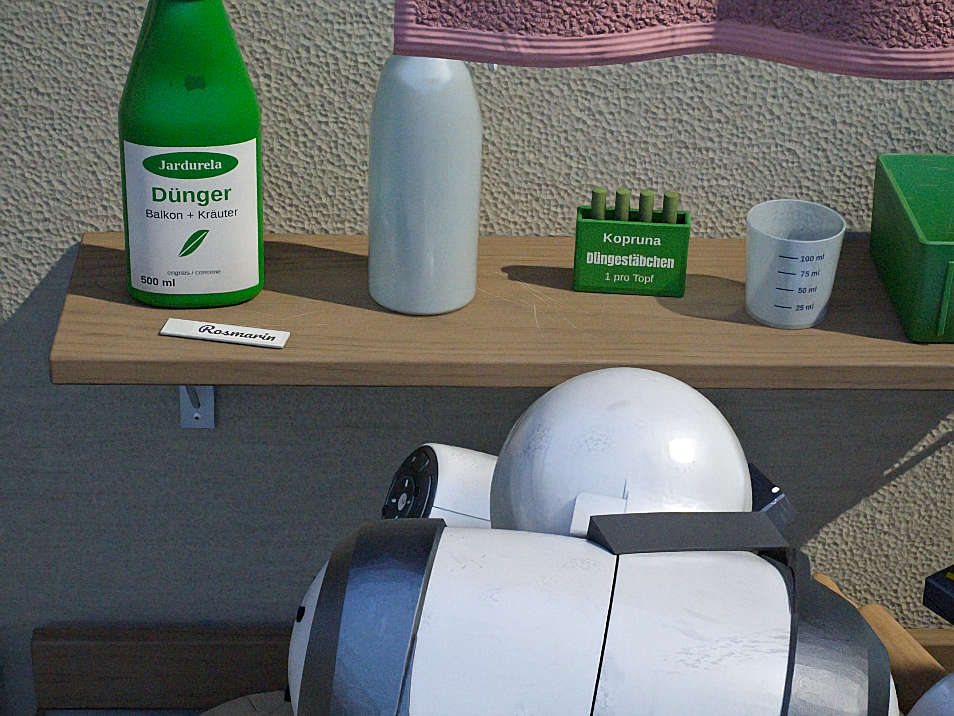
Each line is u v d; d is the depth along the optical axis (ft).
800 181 4.499
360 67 4.330
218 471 4.800
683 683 2.320
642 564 2.428
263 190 4.457
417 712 2.328
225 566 4.930
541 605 2.357
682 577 2.417
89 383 4.033
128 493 4.819
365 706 2.337
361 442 4.777
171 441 4.755
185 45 3.920
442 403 4.735
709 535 2.539
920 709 4.203
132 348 4.038
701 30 2.562
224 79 3.972
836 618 2.411
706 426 2.628
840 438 4.825
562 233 4.537
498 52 2.510
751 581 2.447
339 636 2.361
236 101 3.996
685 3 2.536
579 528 2.543
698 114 4.413
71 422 4.720
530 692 2.319
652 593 2.381
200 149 4.008
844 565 5.003
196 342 4.067
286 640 4.916
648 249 4.243
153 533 4.876
